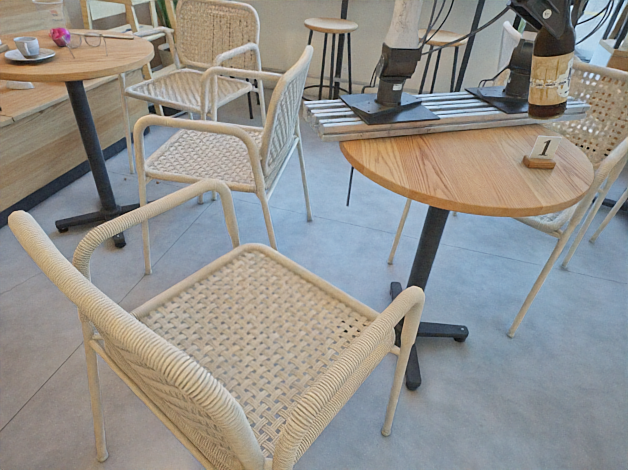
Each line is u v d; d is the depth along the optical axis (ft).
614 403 4.327
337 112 3.382
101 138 7.450
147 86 6.887
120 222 2.699
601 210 7.356
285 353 2.887
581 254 6.309
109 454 3.644
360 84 9.836
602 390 4.441
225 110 10.072
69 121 6.695
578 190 2.843
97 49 4.888
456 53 7.986
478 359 4.664
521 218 4.345
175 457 3.653
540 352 4.793
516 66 3.629
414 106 3.536
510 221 6.917
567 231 4.180
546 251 6.320
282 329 3.068
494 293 5.525
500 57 7.239
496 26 9.175
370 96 3.676
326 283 3.354
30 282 5.213
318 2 9.919
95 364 3.055
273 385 2.677
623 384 4.517
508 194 2.748
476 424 4.053
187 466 3.600
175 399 1.898
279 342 2.959
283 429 1.770
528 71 3.655
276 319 3.137
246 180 4.672
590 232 6.791
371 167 2.943
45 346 4.483
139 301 5.062
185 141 5.371
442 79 10.105
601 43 8.589
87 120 5.308
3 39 4.978
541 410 4.213
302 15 10.186
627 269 6.086
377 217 6.791
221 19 7.007
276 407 2.533
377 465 3.695
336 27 8.070
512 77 3.727
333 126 3.162
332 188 7.443
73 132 6.820
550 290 5.634
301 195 7.197
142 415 3.936
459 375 4.483
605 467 3.802
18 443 3.679
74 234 6.008
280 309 3.201
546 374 4.559
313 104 3.496
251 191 4.496
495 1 8.924
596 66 4.760
